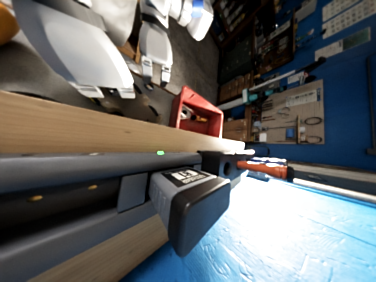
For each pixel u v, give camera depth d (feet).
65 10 0.239
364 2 4.122
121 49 3.072
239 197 0.981
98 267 0.299
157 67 4.092
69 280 0.258
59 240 0.167
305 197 1.064
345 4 4.505
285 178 0.521
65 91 0.697
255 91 5.420
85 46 0.309
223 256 0.440
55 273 0.241
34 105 0.218
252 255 0.451
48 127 0.231
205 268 0.393
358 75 4.012
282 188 1.283
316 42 5.080
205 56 6.696
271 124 6.092
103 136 0.304
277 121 5.874
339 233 0.605
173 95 1.404
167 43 0.719
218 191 0.212
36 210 0.199
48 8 0.237
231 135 6.384
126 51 3.130
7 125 0.196
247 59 6.004
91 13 0.269
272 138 5.957
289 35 5.969
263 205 0.864
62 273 0.249
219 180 0.259
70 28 0.271
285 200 0.974
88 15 0.267
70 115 0.255
